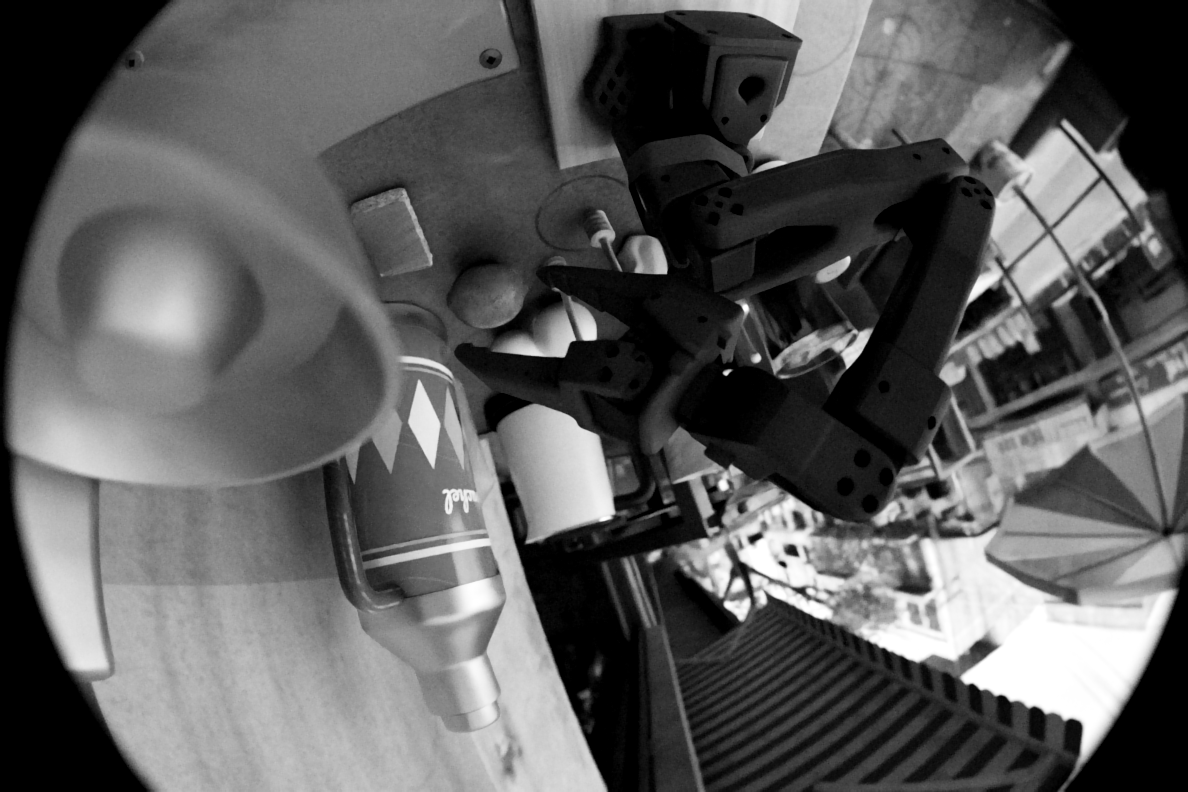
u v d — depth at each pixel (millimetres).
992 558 1214
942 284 99
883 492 94
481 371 152
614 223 299
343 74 113
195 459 54
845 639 2161
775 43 100
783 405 109
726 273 154
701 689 2978
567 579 4444
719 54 105
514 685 534
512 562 790
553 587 4424
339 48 100
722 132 142
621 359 127
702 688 2988
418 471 250
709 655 3648
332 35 92
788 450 106
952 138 1056
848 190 114
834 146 1095
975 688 879
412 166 189
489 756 359
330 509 177
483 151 199
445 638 215
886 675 1600
